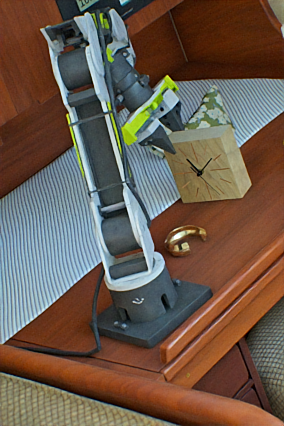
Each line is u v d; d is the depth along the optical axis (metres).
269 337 1.961
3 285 2.070
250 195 2.044
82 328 1.839
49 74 2.161
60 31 1.847
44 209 2.307
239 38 2.603
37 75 2.141
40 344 1.841
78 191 2.327
